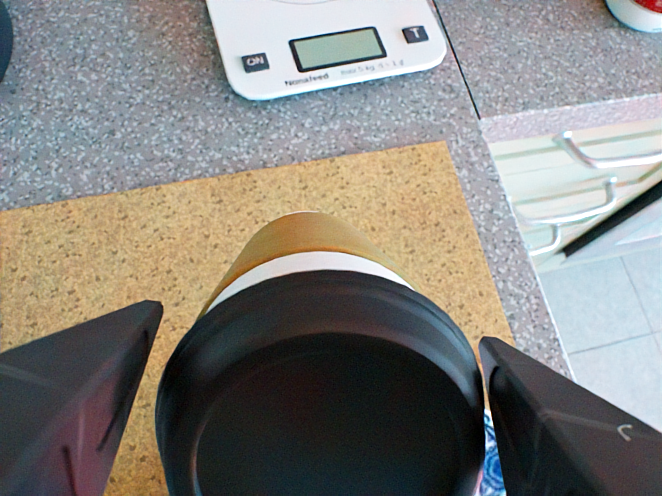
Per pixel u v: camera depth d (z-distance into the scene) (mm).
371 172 335
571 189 698
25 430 59
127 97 340
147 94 343
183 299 294
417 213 328
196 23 368
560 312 1289
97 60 348
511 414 92
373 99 359
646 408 1223
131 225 306
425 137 352
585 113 390
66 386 69
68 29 355
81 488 70
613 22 411
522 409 86
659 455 72
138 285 294
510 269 323
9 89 334
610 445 73
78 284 291
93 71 345
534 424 82
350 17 360
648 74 394
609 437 75
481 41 388
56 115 330
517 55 387
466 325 305
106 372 76
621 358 1262
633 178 715
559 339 310
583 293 1314
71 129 328
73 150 323
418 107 360
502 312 310
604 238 886
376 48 352
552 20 404
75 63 346
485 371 105
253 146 336
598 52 397
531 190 664
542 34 397
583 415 81
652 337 1290
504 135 394
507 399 95
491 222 334
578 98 378
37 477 56
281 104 350
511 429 91
